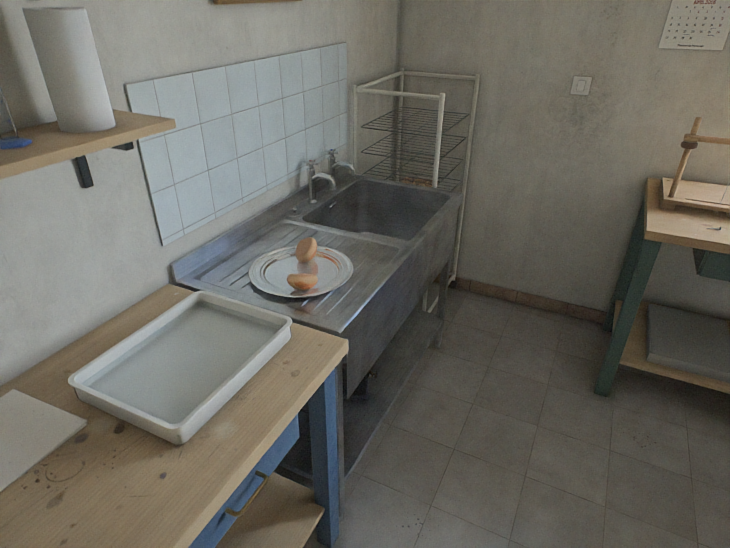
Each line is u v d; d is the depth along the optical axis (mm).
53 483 968
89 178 1265
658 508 1931
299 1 1883
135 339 1272
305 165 2171
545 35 2426
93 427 1087
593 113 2487
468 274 3223
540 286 3038
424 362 2646
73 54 1011
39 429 1078
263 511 1661
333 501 1679
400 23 2698
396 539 1810
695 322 2514
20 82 1085
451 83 2722
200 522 915
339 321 1429
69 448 1039
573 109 2518
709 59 2200
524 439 2208
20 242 1162
